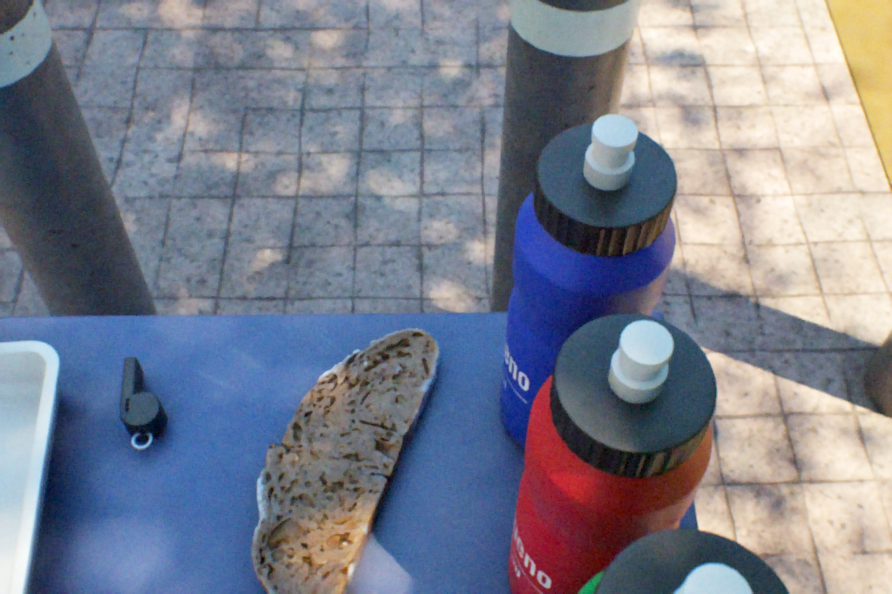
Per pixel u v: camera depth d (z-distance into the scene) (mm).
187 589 529
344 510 543
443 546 544
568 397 364
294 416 573
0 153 963
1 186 1006
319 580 517
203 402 593
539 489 404
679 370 371
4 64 886
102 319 625
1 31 865
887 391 1446
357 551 526
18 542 506
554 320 461
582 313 449
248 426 584
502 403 572
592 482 376
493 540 546
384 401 579
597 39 914
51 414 549
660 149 434
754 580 290
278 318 627
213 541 544
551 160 430
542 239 439
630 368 352
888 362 1423
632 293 440
